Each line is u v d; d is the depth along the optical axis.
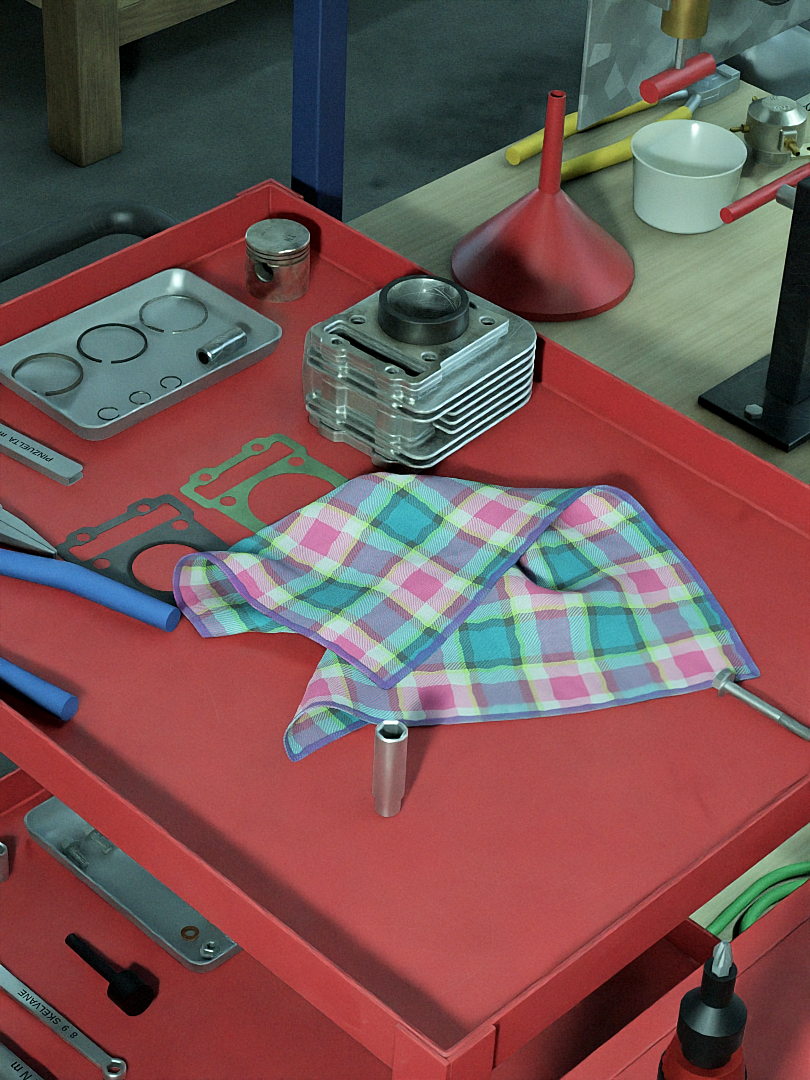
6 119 3.407
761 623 1.301
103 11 3.207
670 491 1.387
